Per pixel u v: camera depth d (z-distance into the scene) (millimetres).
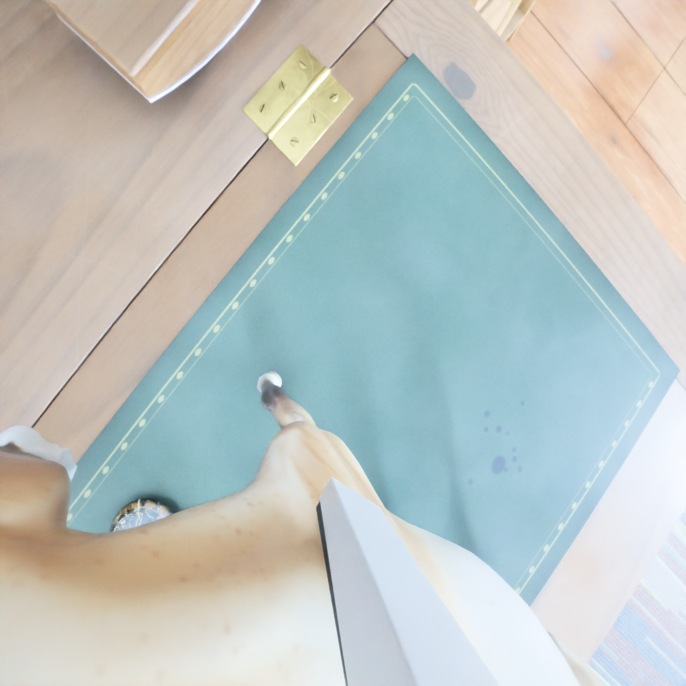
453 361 180
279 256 170
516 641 64
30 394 156
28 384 156
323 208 172
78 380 159
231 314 167
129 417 161
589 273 190
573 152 190
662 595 1044
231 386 166
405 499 176
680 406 197
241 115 169
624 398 192
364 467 174
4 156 155
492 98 184
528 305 185
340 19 175
